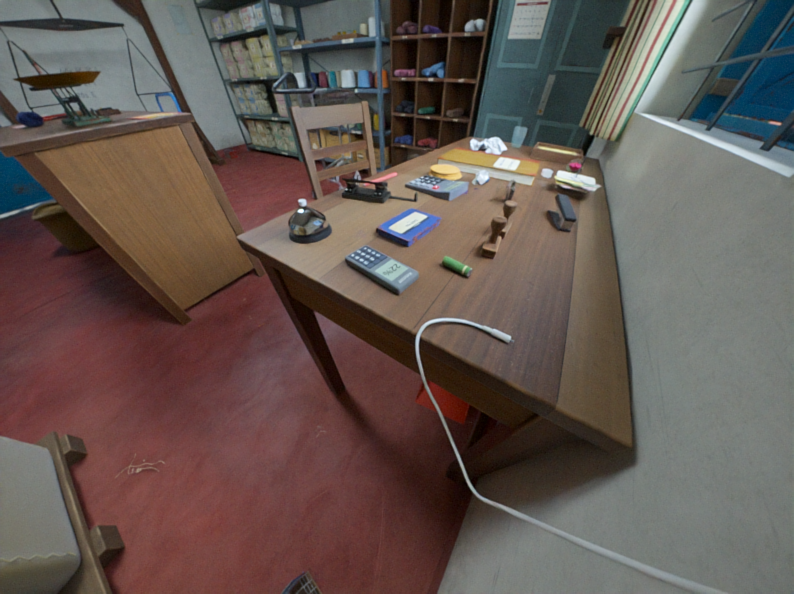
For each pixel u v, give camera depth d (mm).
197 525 647
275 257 376
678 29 588
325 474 761
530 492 348
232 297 1354
